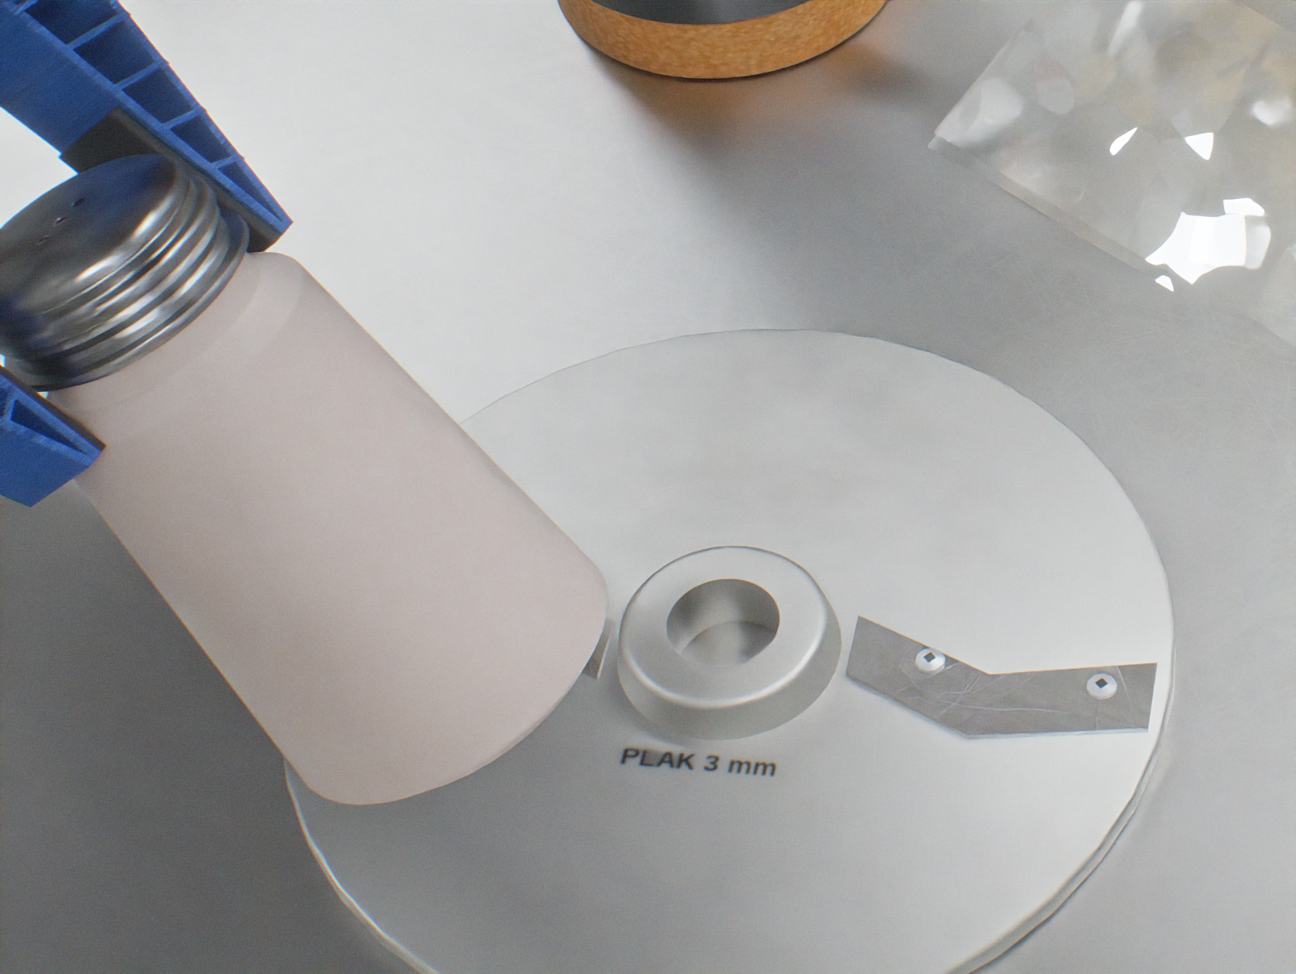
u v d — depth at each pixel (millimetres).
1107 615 644
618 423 683
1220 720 633
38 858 619
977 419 680
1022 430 678
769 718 626
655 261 723
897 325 707
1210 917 603
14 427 457
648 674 626
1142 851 613
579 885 605
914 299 713
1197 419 687
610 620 645
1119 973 595
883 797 616
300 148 751
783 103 757
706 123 753
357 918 608
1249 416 687
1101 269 717
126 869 617
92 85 488
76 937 607
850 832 611
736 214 732
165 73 495
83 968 602
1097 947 599
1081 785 617
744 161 744
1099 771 619
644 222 731
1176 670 642
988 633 642
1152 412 688
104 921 609
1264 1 776
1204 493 673
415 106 759
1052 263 719
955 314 709
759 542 659
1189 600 654
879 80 761
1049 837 609
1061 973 596
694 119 754
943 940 594
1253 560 660
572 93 761
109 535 673
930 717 628
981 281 716
